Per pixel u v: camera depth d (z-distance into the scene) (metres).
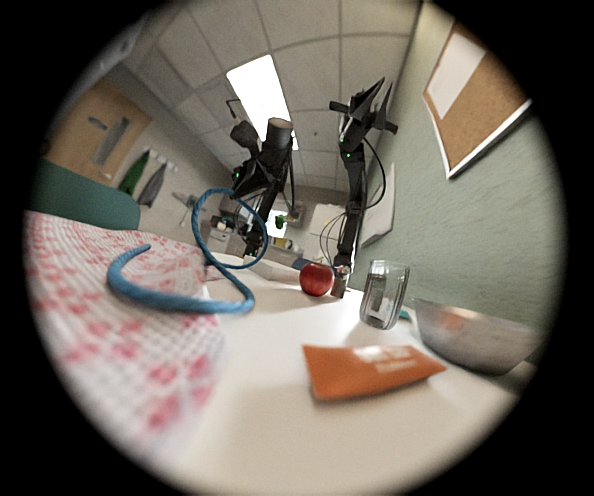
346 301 0.280
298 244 2.443
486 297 0.117
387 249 0.663
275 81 0.819
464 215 0.199
